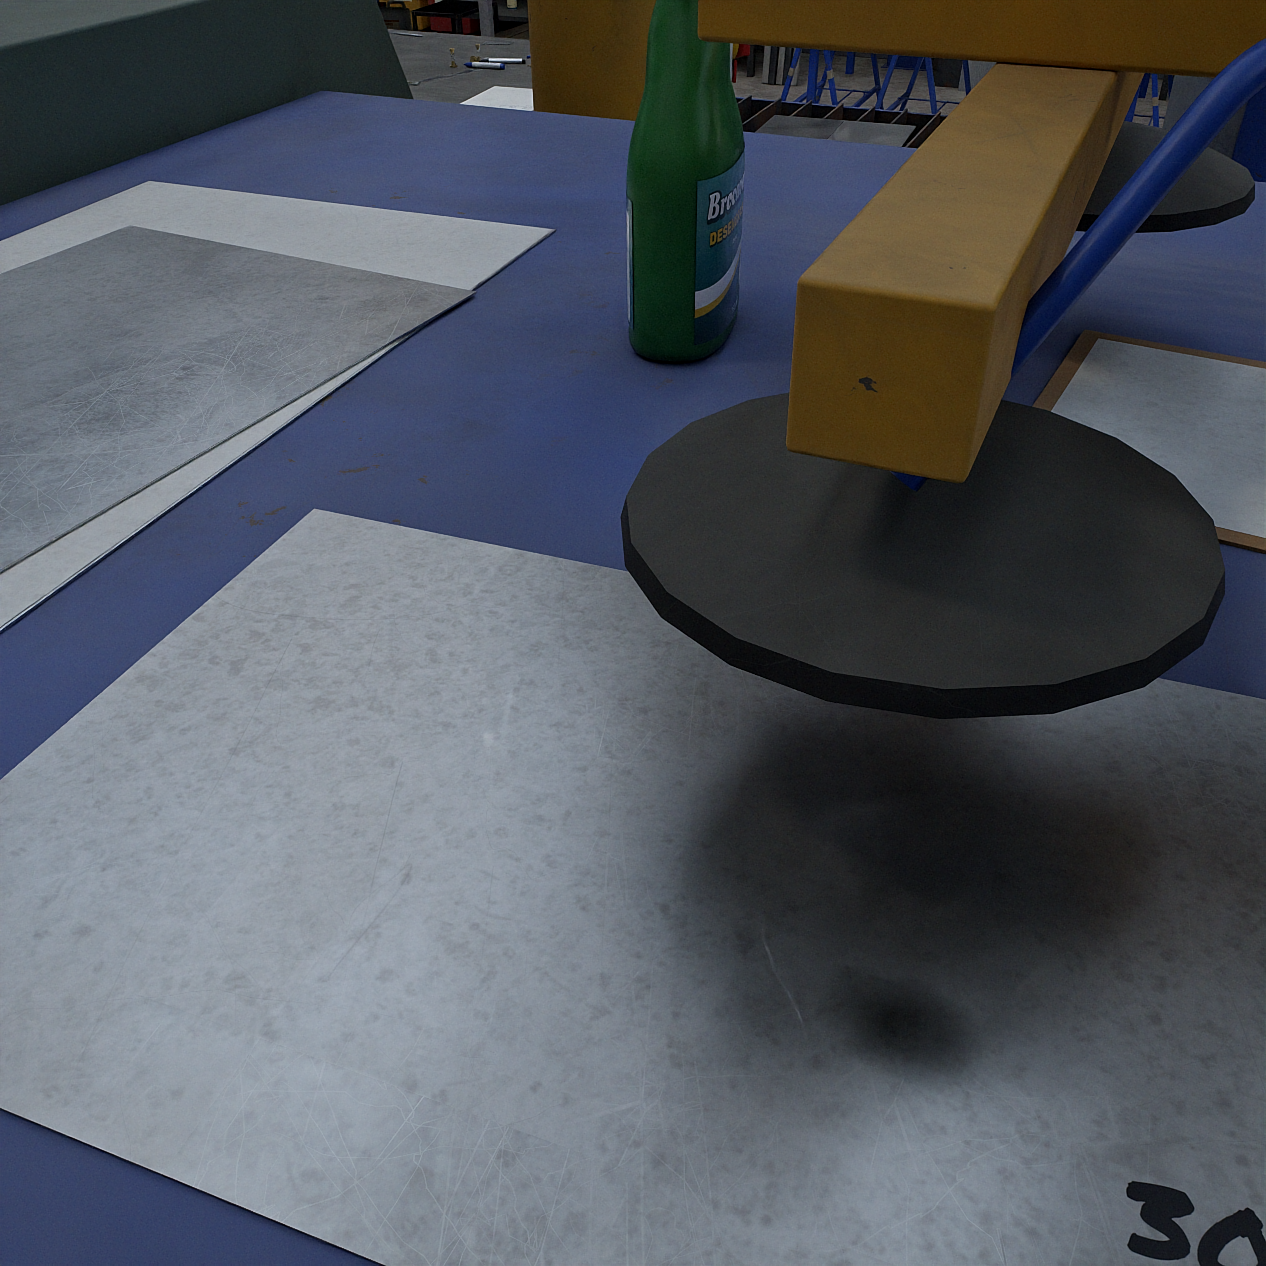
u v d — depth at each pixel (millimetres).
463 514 535
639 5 1411
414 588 485
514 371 658
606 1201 279
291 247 824
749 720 417
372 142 1052
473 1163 287
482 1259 268
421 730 414
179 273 780
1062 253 385
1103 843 368
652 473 378
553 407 622
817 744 406
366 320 711
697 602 323
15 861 367
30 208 909
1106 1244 269
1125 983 326
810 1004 322
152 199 917
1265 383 630
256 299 741
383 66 1337
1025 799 384
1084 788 388
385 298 739
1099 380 635
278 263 793
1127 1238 271
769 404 402
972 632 301
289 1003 324
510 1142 291
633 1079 304
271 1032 317
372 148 1036
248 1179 284
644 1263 267
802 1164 286
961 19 437
